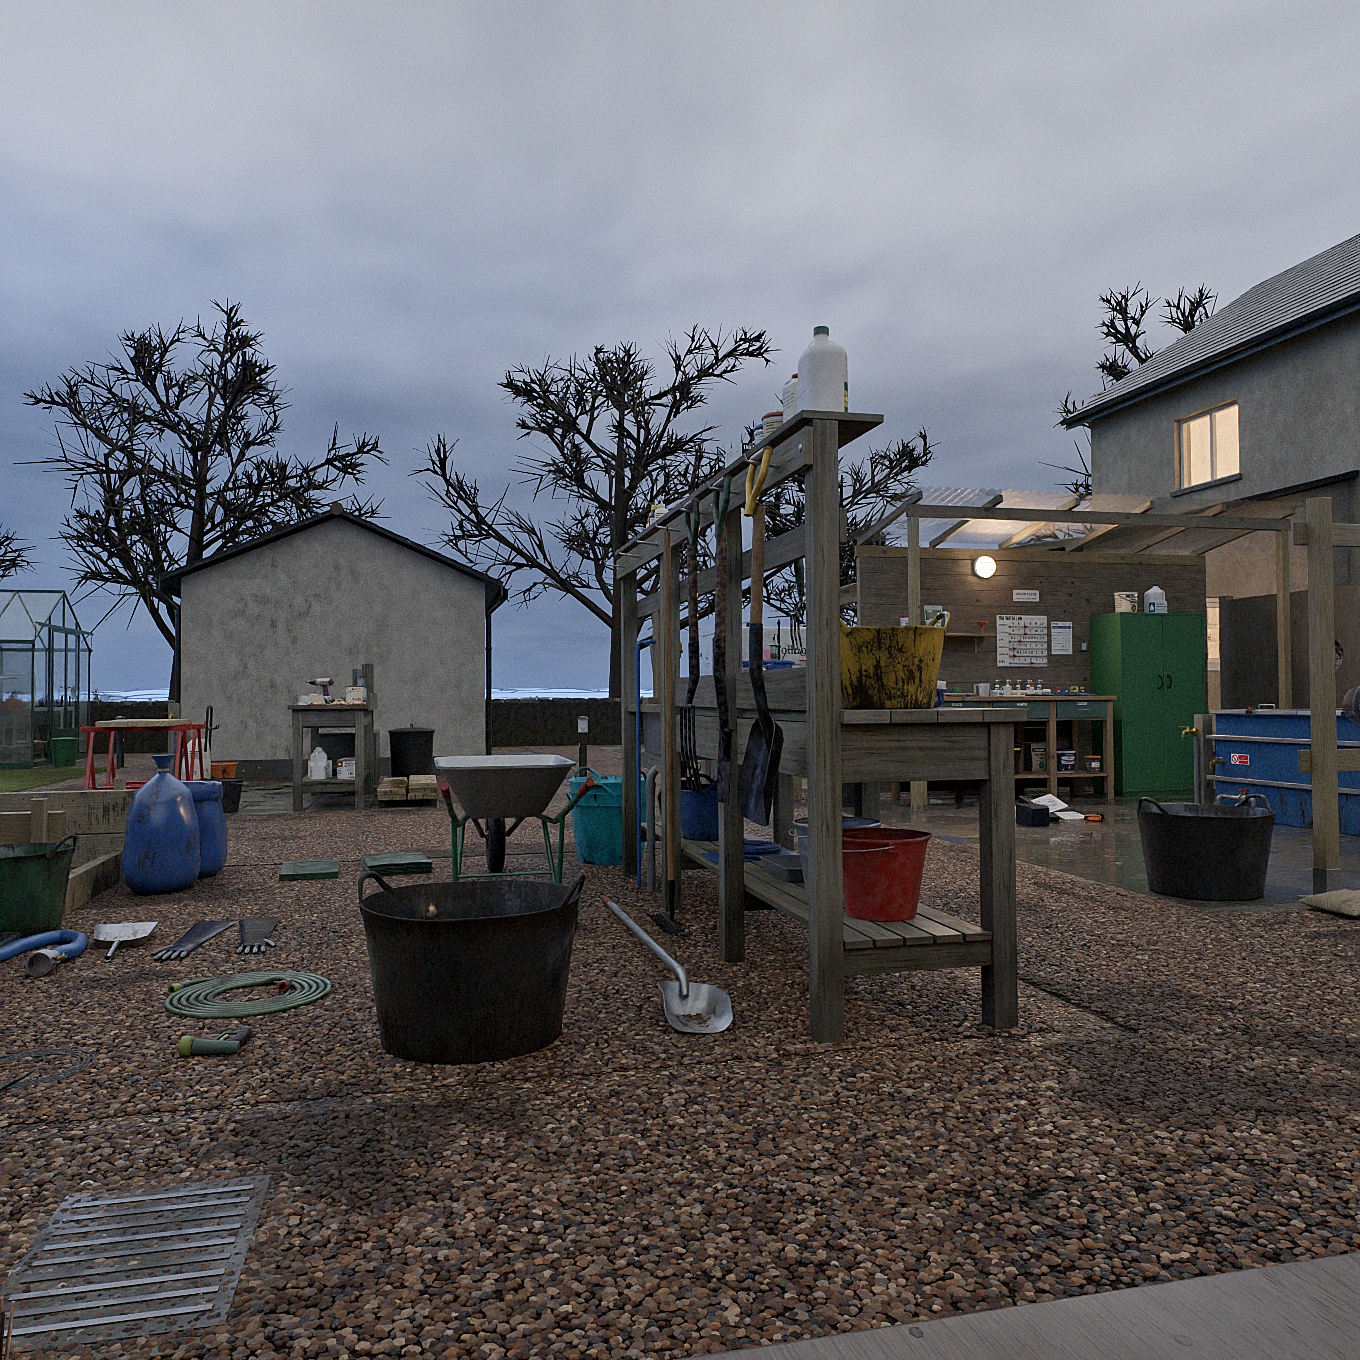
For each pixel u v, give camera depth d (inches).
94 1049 108.52
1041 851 241.45
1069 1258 66.92
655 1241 69.36
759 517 116.93
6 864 155.26
